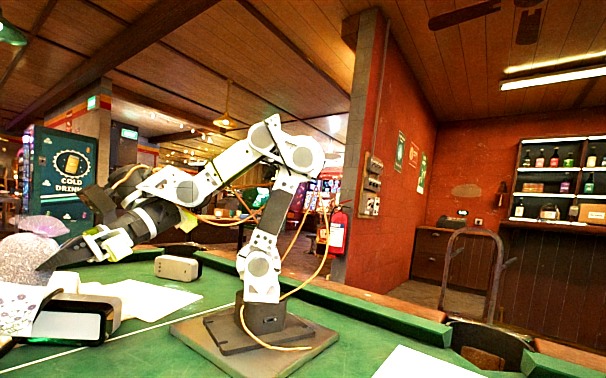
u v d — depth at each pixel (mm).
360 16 2306
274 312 471
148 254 981
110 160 6667
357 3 2208
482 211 4306
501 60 2773
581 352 481
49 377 347
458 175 4504
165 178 427
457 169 4512
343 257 2423
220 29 2714
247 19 2528
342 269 2431
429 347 531
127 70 3833
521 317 2361
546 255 2259
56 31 3032
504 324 2294
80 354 401
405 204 3702
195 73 3722
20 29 3034
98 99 4109
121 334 468
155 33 2639
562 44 2453
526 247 2337
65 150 3879
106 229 395
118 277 775
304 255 5831
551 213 2143
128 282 736
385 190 2968
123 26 2820
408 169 3590
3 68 4179
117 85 4413
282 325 485
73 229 4076
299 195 12215
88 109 4270
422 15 2269
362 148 2345
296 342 468
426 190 4666
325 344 481
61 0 2516
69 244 348
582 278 2132
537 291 2295
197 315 574
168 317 551
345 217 2281
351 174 2369
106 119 4208
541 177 3866
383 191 2921
